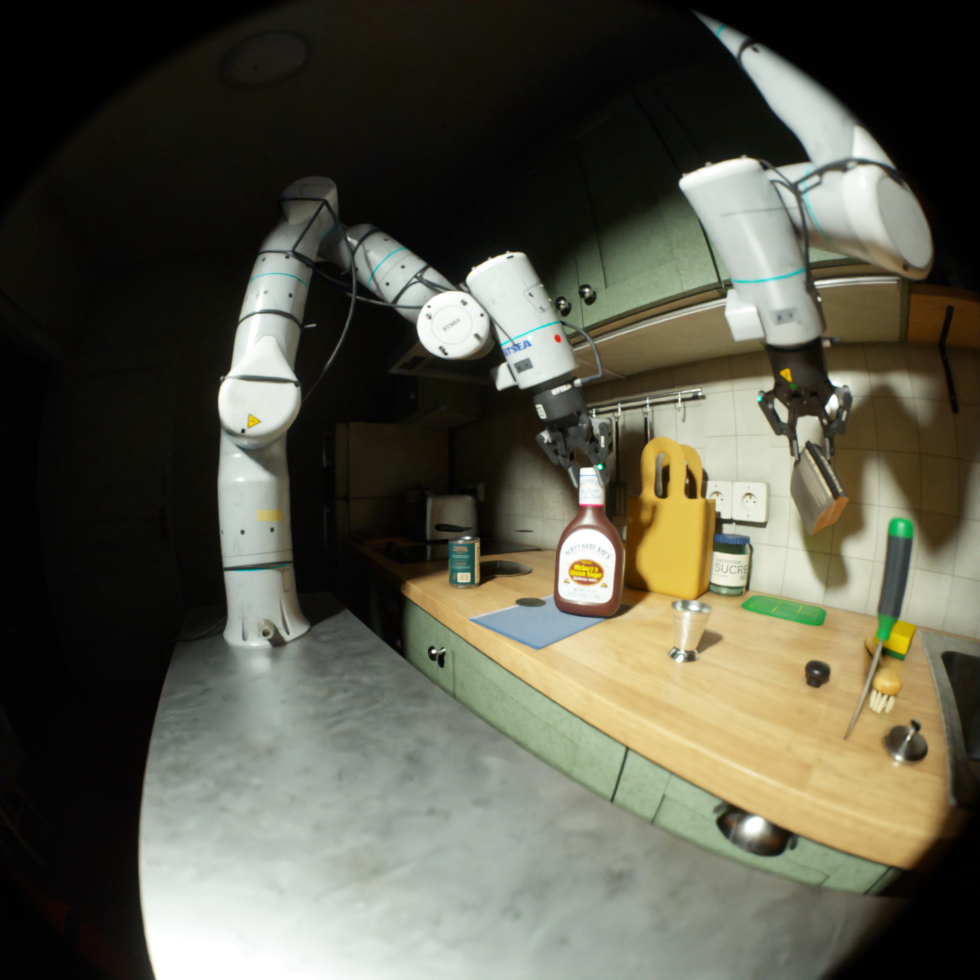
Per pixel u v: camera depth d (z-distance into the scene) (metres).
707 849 0.214
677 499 0.623
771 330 0.225
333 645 0.509
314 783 0.229
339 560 1.650
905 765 0.079
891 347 0.252
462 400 1.521
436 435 1.819
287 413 0.424
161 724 0.248
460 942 0.104
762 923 0.059
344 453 1.603
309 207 0.361
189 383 1.661
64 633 1.209
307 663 0.443
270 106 0.485
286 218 0.365
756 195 0.126
